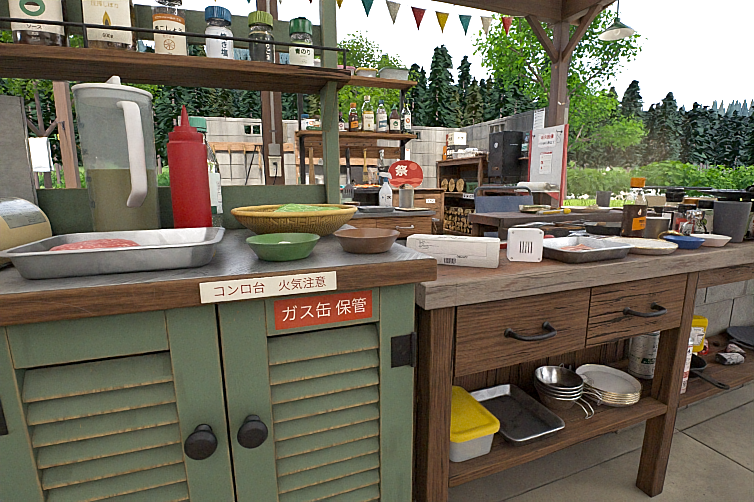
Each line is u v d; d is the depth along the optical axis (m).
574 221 1.898
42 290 0.323
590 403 0.977
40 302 0.320
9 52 0.504
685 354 0.946
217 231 0.525
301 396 0.456
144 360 0.398
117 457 0.400
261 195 0.767
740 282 1.400
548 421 0.894
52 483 0.375
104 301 0.338
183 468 0.424
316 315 0.442
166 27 0.599
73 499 0.384
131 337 0.377
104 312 0.339
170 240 0.514
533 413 0.934
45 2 0.542
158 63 0.570
